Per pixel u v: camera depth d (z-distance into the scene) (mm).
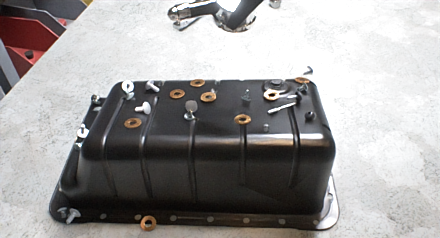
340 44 814
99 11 924
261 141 451
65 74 753
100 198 517
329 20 883
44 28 1185
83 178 491
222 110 505
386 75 739
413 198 544
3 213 535
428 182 563
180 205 521
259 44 818
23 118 668
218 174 471
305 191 488
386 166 585
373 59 776
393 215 526
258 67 762
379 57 780
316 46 810
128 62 779
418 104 681
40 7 1394
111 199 517
